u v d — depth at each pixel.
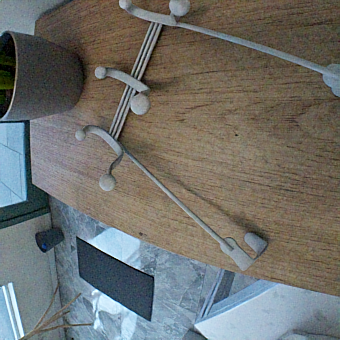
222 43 0.229
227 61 0.224
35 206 1.693
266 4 0.196
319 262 0.132
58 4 0.462
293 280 0.143
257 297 0.255
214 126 0.229
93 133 0.352
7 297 1.391
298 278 0.141
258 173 0.191
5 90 0.313
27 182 1.664
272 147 0.186
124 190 0.304
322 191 0.146
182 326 0.879
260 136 0.195
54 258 1.750
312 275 0.133
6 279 1.333
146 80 0.293
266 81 0.195
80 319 1.484
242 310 0.265
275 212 0.173
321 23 0.158
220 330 0.279
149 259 1.100
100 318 1.316
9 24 0.571
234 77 0.218
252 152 0.199
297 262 0.146
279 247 0.162
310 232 0.145
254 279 0.710
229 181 0.211
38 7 0.471
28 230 1.598
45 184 0.445
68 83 0.338
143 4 0.304
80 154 0.371
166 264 1.024
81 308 1.479
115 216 0.311
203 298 0.845
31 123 0.492
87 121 0.363
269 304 0.238
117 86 0.326
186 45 0.258
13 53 0.305
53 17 0.459
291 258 0.151
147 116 0.288
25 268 1.497
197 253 0.220
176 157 0.256
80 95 0.379
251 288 0.292
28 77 0.275
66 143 0.398
